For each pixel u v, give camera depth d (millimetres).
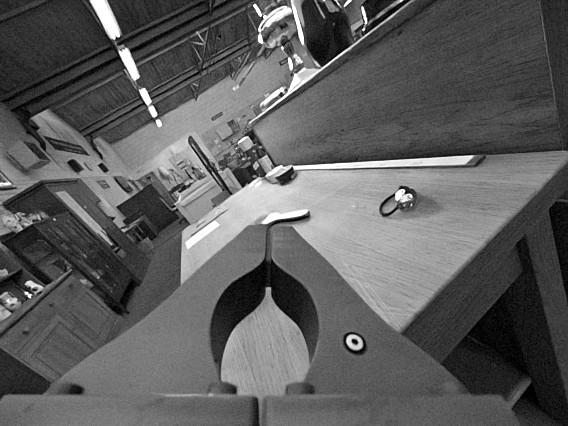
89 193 6144
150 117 14000
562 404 526
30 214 3194
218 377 53
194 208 2183
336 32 637
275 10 787
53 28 5112
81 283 2954
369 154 693
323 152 891
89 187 6651
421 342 263
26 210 3507
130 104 10037
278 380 276
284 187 925
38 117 6826
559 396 518
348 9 15265
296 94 798
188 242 1018
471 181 379
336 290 74
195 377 52
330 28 630
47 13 4887
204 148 13619
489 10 322
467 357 651
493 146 420
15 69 5226
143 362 55
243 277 79
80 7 5134
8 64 5096
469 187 370
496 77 359
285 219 635
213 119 15473
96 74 6157
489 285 371
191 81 10825
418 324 257
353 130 685
